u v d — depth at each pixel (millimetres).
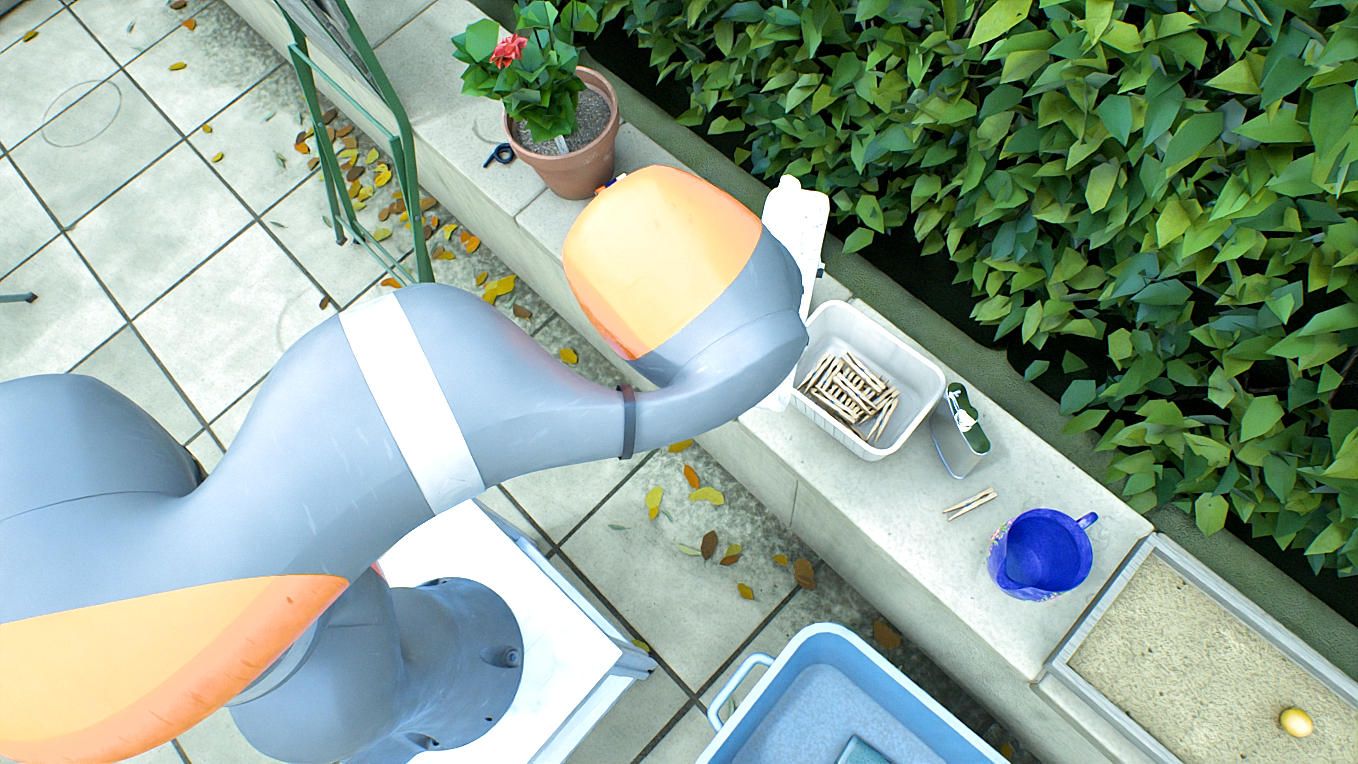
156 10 2391
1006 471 1019
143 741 378
